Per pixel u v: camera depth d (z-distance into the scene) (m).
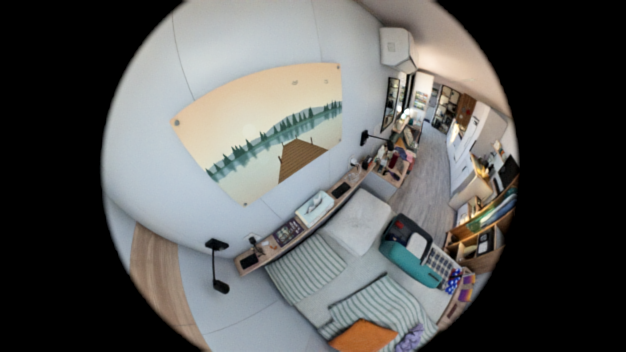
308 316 0.424
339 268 0.654
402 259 0.373
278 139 0.339
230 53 0.131
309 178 0.595
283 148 0.370
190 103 0.137
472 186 0.577
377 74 0.501
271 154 0.351
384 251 0.517
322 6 0.121
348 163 0.824
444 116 2.333
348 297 0.505
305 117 0.359
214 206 0.303
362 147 0.868
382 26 0.258
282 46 0.189
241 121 0.237
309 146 0.444
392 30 0.219
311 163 0.541
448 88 1.581
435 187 1.462
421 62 0.752
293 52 0.217
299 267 0.699
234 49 0.130
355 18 0.188
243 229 0.457
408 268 0.326
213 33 0.069
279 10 0.099
